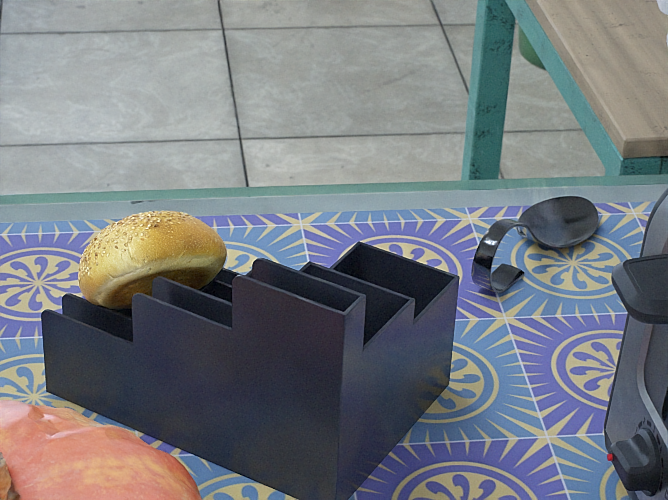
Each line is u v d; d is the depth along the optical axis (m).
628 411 0.797
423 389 0.862
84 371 0.853
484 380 0.901
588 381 0.903
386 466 0.839
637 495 0.789
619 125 1.178
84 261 0.831
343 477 0.801
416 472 0.836
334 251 1.000
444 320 0.857
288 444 0.800
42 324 0.853
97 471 0.678
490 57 1.535
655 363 0.768
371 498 0.819
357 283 0.823
